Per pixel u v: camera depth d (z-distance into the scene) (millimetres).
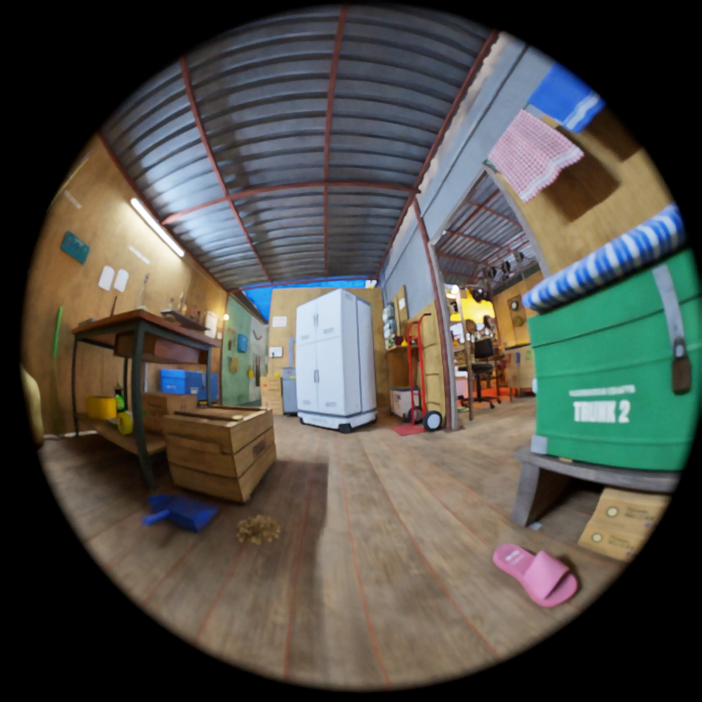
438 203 1546
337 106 722
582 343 237
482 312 7093
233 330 3605
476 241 3917
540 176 349
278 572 233
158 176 653
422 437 1447
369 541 396
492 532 316
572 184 297
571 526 156
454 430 1464
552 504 294
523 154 364
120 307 837
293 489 711
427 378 2008
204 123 454
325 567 281
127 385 930
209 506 428
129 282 912
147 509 220
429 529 418
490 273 4580
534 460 325
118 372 821
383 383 3473
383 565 290
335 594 189
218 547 249
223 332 3180
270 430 1011
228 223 1753
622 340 134
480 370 2348
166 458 657
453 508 502
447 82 409
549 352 331
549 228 534
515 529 283
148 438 528
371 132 1033
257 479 691
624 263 94
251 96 420
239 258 2500
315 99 622
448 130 915
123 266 778
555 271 571
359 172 1485
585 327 226
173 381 1483
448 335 1604
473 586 152
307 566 277
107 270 575
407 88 545
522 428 1115
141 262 1028
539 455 324
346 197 1822
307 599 163
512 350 2219
